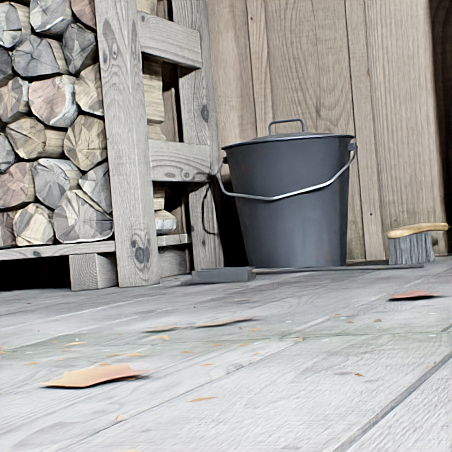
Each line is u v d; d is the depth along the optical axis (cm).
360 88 233.6
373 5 233.1
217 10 245.4
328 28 236.6
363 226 234.2
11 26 216.2
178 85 248.2
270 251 210.2
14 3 217.3
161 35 219.5
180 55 228.0
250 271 193.4
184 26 240.6
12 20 216.2
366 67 233.1
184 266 246.5
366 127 233.3
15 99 217.5
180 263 244.5
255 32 241.5
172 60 224.9
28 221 218.2
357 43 233.6
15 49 215.3
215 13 245.6
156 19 217.8
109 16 205.1
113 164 205.6
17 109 216.6
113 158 205.5
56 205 217.6
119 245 205.5
